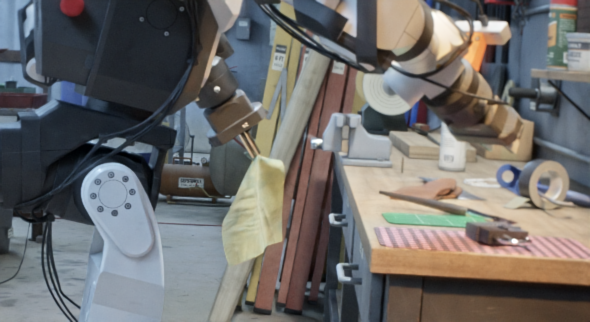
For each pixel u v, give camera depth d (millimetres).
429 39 1345
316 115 5123
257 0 1381
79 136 1634
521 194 2180
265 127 5199
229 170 8156
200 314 5225
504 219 1961
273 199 2223
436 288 1652
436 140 3444
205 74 1654
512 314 1645
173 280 5974
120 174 1633
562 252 1651
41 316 5067
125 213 1645
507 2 3486
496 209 2131
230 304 4946
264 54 13202
